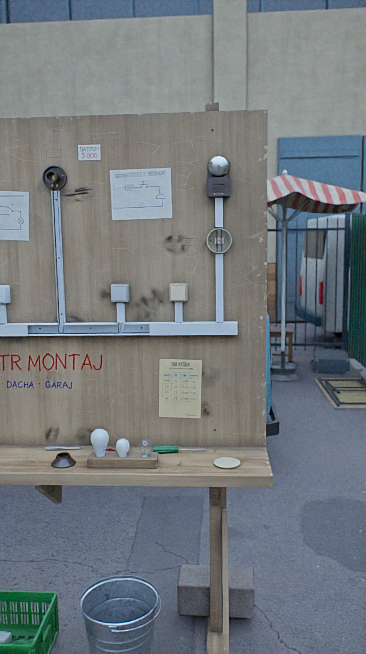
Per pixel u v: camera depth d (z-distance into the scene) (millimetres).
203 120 1836
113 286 1907
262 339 1928
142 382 1979
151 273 1920
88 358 1979
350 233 7282
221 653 2004
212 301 1921
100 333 1938
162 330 1906
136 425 2003
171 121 1843
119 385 1986
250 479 1719
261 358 1938
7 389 2015
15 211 1919
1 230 1932
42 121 1871
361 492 3361
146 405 1990
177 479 1735
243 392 1960
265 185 1853
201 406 1977
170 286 1898
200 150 1851
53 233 1908
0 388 2017
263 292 1905
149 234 1902
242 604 2178
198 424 1987
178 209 1883
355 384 5815
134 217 1896
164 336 1949
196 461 1860
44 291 1954
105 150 1871
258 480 1718
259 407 1964
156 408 1989
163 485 1741
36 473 1765
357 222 6622
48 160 1888
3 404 2025
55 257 1926
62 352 1982
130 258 1918
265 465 1817
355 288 6735
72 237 1920
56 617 2156
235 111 1825
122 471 1788
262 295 1906
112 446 2011
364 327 6335
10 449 1999
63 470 1804
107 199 1894
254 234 1879
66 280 1943
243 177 1854
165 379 1970
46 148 1883
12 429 2036
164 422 1995
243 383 1955
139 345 1960
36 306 1964
